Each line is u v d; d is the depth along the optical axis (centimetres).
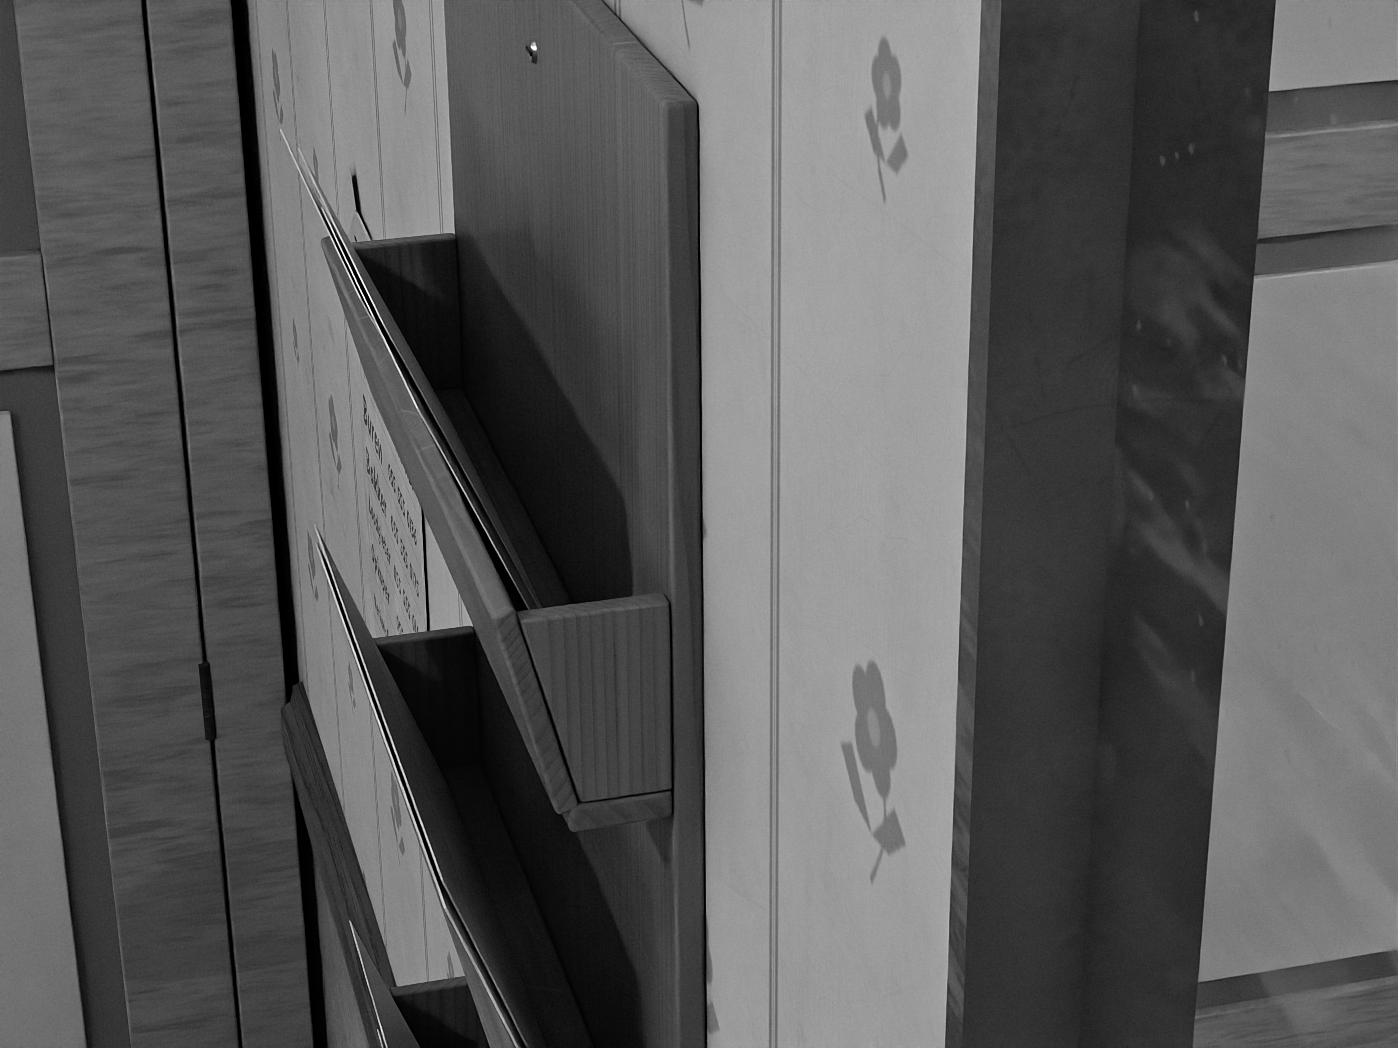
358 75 113.1
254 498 161.7
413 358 84.7
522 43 76.1
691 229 63.2
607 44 66.4
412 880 127.3
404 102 102.4
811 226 54.9
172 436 158.9
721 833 68.3
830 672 57.4
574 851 83.1
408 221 104.9
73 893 170.1
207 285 155.8
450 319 91.1
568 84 71.1
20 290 153.2
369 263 89.6
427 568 111.0
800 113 54.7
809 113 54.1
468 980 77.1
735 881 67.5
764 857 64.5
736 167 59.7
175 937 172.2
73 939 170.8
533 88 75.4
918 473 50.4
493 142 82.0
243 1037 176.5
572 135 71.4
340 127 120.3
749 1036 68.0
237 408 159.2
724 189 60.9
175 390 157.8
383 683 88.0
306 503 152.1
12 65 149.0
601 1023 82.2
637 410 68.0
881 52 49.5
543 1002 85.4
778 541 60.0
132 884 169.9
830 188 53.4
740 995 68.4
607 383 70.9
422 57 97.4
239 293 156.5
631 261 66.7
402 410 76.8
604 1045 82.1
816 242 54.7
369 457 122.4
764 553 61.3
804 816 60.7
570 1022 84.4
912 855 53.5
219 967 173.9
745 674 64.2
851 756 56.6
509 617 66.0
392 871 134.3
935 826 51.9
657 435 66.2
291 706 166.0
